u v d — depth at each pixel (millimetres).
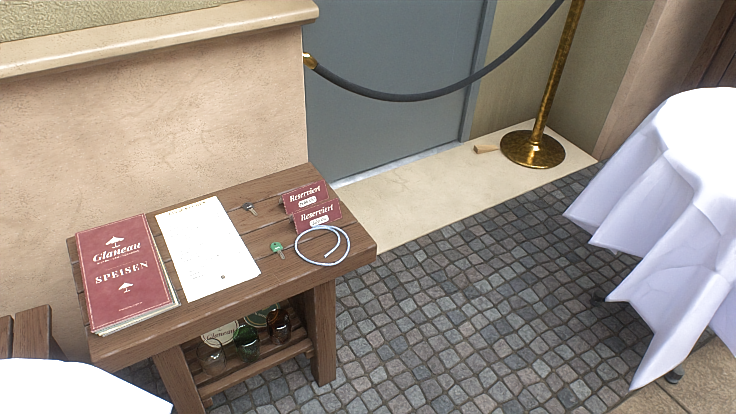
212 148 1295
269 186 1315
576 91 2441
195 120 1223
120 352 954
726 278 1215
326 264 1119
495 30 2176
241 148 1341
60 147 1096
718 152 1252
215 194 1285
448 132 2465
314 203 1267
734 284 1261
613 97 2278
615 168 1471
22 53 940
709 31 2024
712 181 1160
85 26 1006
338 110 2028
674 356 1363
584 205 1582
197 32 1053
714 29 2006
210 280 1076
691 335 1320
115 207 1253
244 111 1278
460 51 2179
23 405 725
